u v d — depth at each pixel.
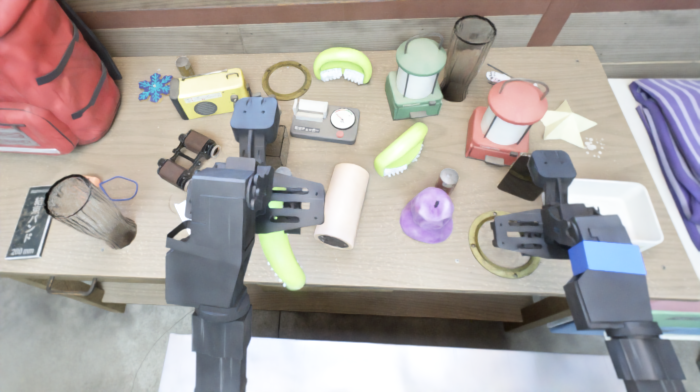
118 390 1.396
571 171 0.542
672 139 0.910
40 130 0.835
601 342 1.335
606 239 0.434
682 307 0.926
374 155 0.899
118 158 0.960
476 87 0.971
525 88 0.744
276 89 1.027
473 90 0.967
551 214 0.502
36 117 0.818
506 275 0.737
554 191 0.547
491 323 1.395
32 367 1.461
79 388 1.410
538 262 0.743
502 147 0.808
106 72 0.962
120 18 1.029
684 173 0.868
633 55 1.039
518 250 0.555
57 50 0.801
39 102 0.811
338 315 1.455
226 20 1.014
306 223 0.423
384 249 0.786
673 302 0.892
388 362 0.786
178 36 1.075
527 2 0.916
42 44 0.767
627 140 0.860
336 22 1.003
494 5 0.928
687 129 0.884
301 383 0.781
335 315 1.456
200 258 0.329
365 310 1.295
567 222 0.460
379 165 0.817
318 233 0.751
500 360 0.770
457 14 0.956
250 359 0.811
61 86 0.824
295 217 0.441
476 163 0.865
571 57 0.992
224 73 0.951
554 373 0.751
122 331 1.497
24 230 0.868
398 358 0.788
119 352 1.460
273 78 1.048
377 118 0.951
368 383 0.770
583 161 0.844
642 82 1.004
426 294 1.303
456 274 0.749
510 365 0.764
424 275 0.754
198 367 0.352
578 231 0.449
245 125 0.425
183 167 0.883
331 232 0.739
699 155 0.844
